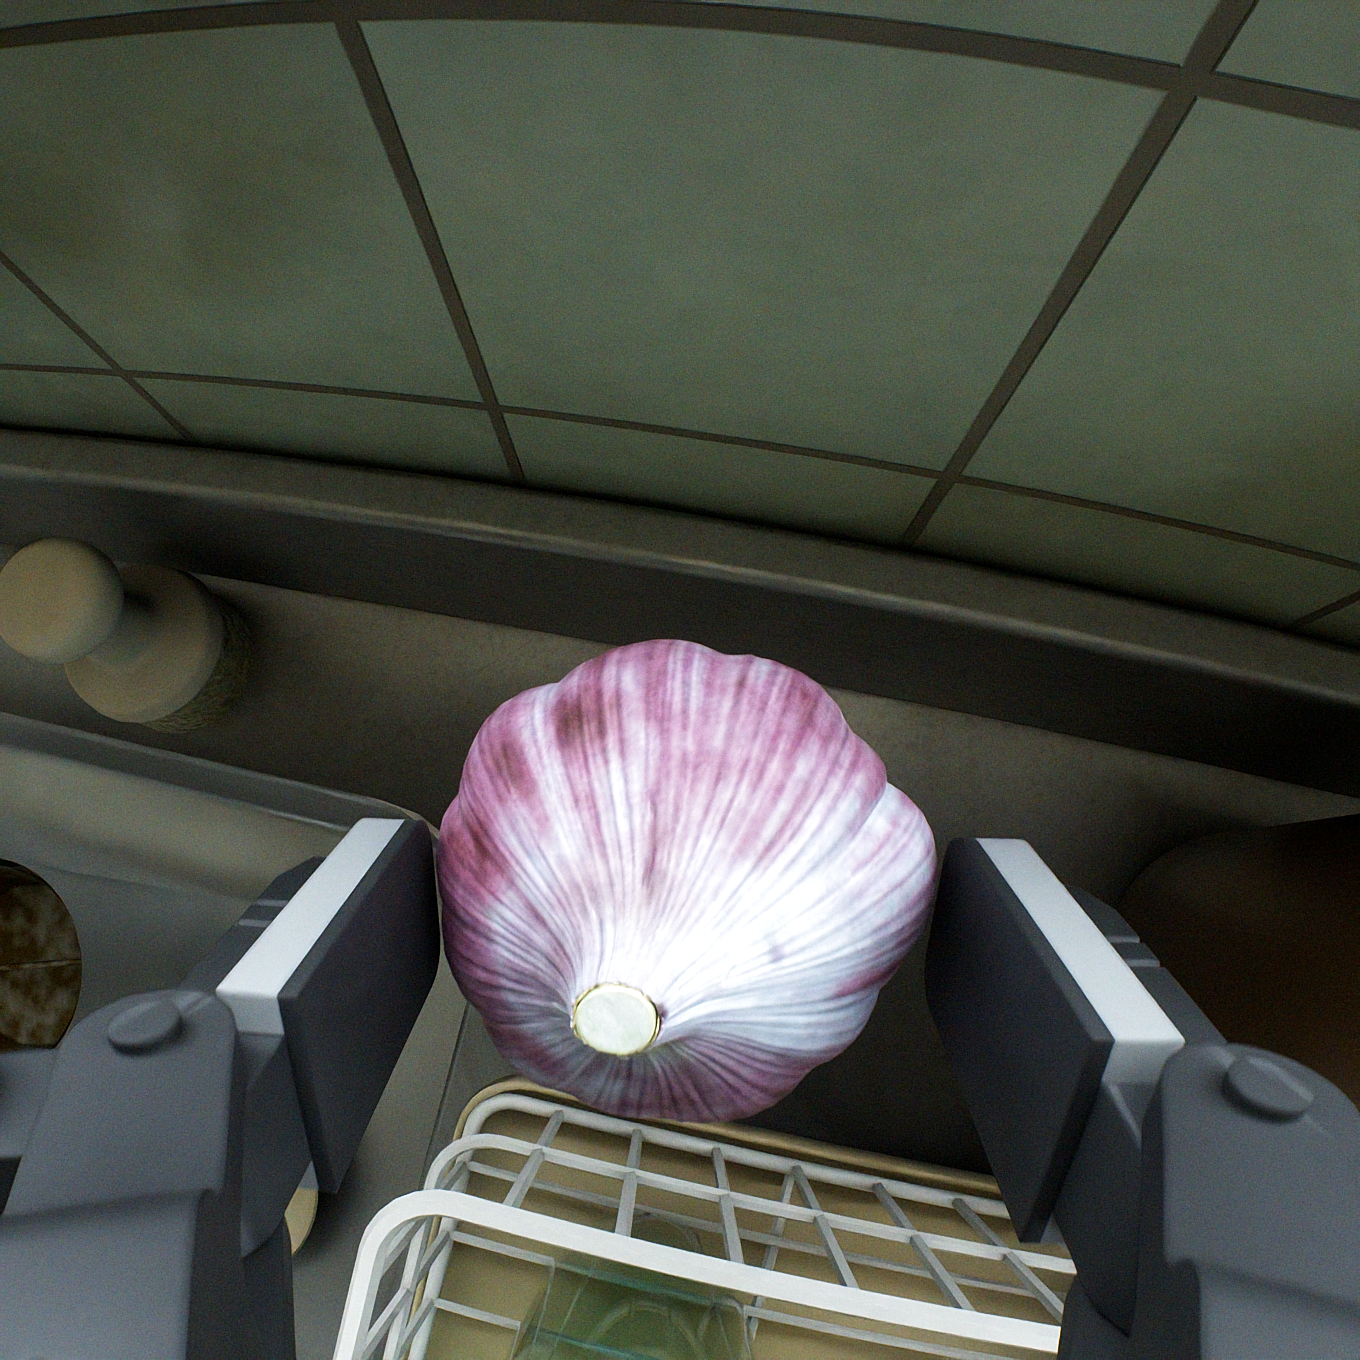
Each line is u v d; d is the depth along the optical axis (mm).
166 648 288
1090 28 76
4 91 116
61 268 166
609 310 149
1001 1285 234
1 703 339
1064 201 100
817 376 154
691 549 218
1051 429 150
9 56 109
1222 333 113
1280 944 178
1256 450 136
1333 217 88
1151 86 80
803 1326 240
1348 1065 153
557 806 84
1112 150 90
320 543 261
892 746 286
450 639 314
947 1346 251
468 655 312
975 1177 250
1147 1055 55
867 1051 273
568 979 75
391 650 317
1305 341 108
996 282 118
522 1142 220
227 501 242
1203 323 112
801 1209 208
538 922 83
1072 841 273
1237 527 161
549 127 110
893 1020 273
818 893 80
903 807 89
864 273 124
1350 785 245
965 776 281
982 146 96
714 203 118
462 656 312
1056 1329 152
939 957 91
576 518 224
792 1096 274
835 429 170
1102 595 202
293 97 112
